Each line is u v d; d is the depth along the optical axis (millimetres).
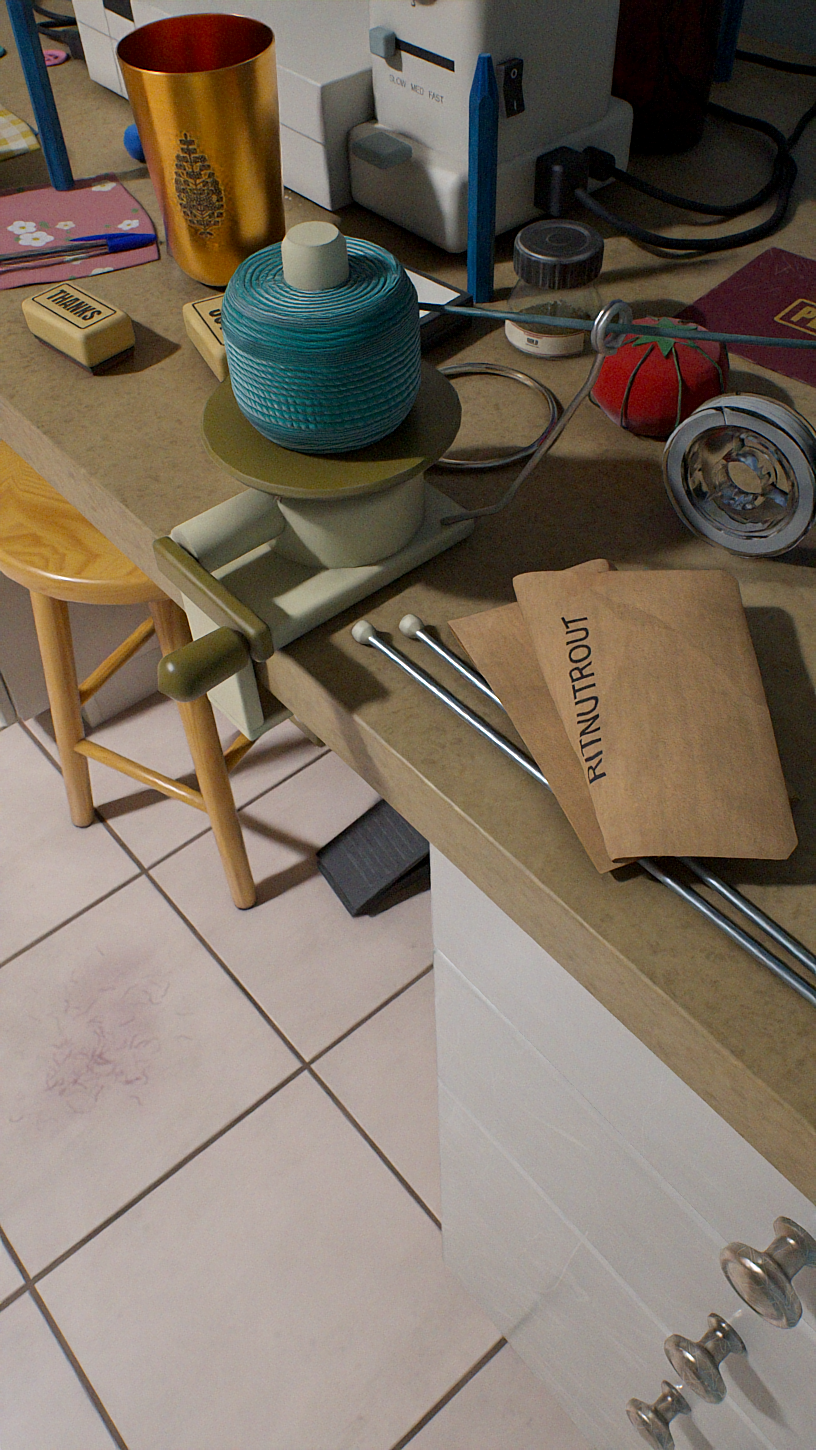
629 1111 445
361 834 1253
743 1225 417
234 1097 1109
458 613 450
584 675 393
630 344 503
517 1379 944
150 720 1434
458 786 394
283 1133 1084
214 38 579
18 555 929
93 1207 1046
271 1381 949
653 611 404
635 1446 738
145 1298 994
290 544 449
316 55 639
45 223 679
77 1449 923
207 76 525
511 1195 653
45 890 1273
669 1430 586
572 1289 656
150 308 612
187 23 574
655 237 614
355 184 654
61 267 643
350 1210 1036
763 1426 518
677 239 619
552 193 620
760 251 628
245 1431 927
